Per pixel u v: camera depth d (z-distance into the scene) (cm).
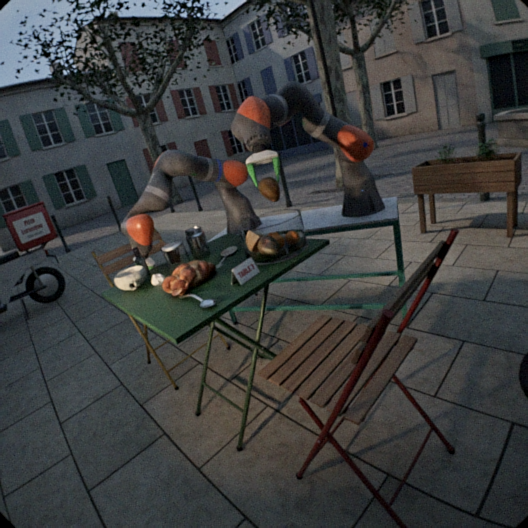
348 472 104.2
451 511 81.8
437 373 134.3
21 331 311.6
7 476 129.5
